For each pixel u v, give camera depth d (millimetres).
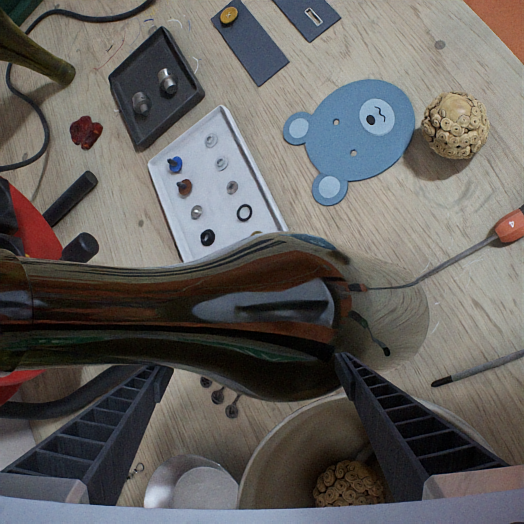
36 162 580
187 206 452
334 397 260
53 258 450
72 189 512
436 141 319
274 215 408
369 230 371
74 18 593
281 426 272
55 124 572
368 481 298
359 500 291
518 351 302
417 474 98
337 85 399
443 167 350
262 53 437
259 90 435
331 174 389
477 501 71
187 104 460
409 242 356
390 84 374
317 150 398
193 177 453
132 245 482
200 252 438
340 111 392
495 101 336
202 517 71
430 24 366
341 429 323
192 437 421
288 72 423
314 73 411
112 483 111
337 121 395
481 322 324
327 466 335
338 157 388
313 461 328
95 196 517
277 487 309
